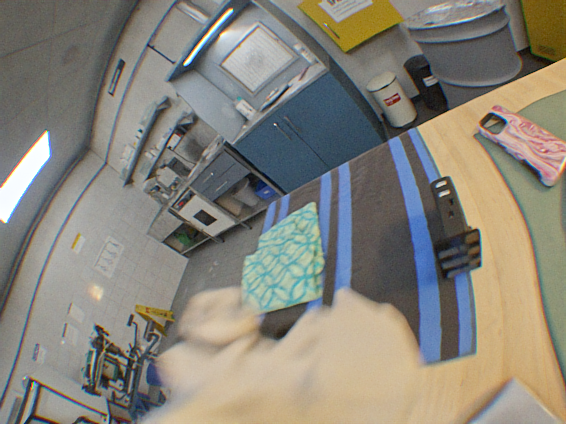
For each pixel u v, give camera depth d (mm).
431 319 162
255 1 857
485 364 89
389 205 283
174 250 3567
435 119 291
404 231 244
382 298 218
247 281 359
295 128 1445
